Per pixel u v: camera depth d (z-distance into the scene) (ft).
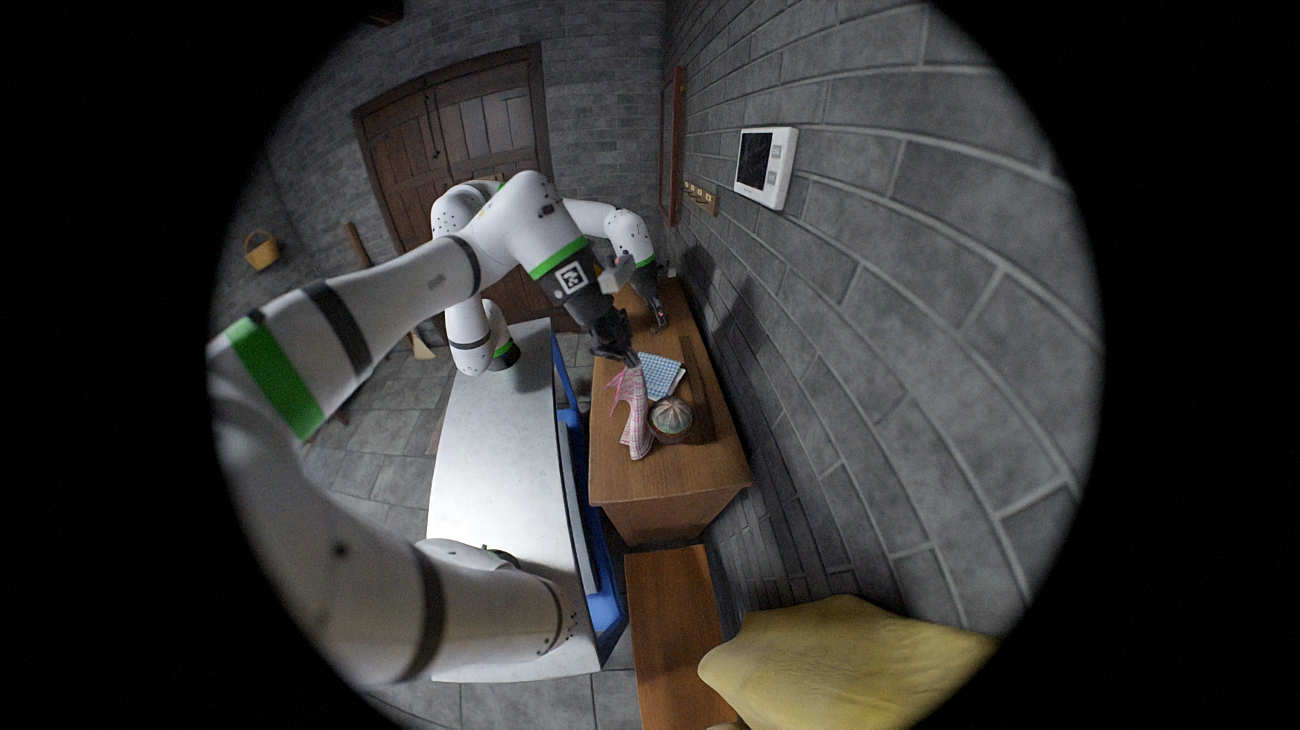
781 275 1.421
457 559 0.934
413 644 0.200
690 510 2.297
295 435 0.331
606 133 4.369
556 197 1.050
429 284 0.827
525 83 3.357
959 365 0.487
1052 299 0.215
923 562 0.504
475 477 1.980
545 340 3.388
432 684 1.570
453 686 1.670
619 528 2.540
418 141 3.526
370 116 2.683
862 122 0.627
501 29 2.443
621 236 2.049
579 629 1.230
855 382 0.929
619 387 1.720
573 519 3.412
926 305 0.595
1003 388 0.358
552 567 1.531
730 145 1.757
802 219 1.162
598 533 3.551
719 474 1.779
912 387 0.668
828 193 0.926
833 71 0.637
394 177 3.846
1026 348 0.288
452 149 3.904
